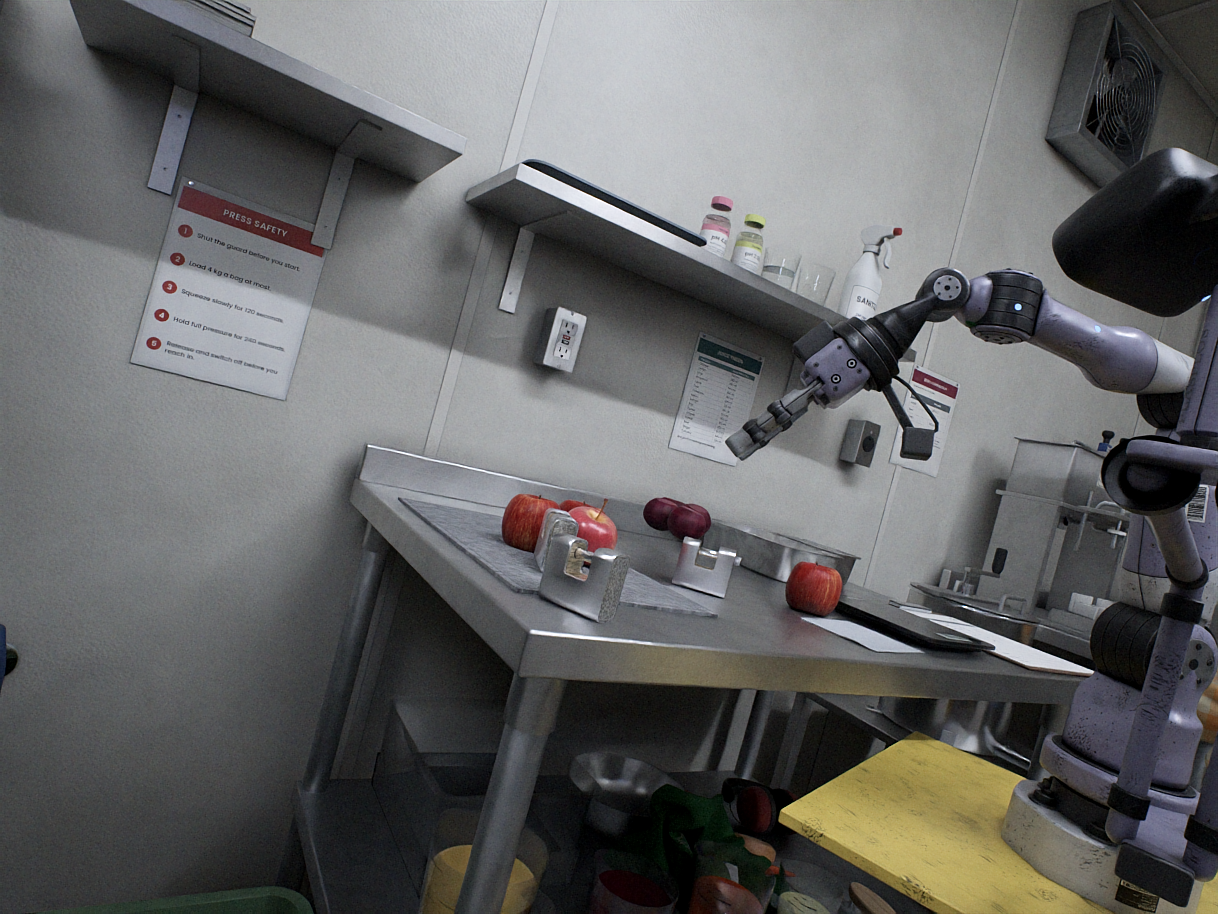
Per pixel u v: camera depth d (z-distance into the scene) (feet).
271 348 3.615
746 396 5.211
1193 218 1.126
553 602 2.200
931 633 3.246
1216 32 7.044
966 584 5.337
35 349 3.149
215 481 3.577
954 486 6.635
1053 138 6.568
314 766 3.707
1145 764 1.598
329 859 3.235
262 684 3.821
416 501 3.466
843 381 1.959
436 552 2.552
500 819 2.022
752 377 5.215
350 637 3.703
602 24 4.272
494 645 2.011
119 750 3.525
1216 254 1.174
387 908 3.024
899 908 4.067
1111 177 6.949
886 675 2.636
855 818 2.031
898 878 1.767
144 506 3.438
